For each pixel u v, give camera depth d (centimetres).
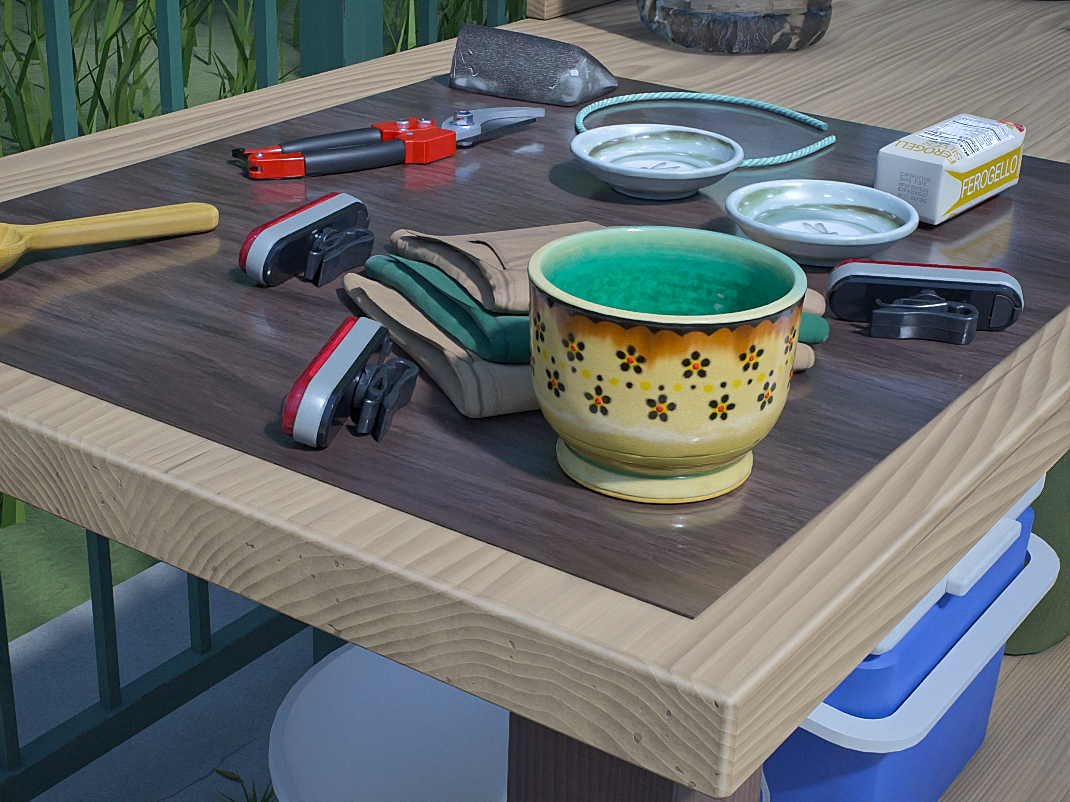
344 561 58.3
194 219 85.6
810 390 71.2
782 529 60.0
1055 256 87.9
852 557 58.7
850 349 75.5
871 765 124.1
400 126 100.9
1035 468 71.9
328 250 80.5
